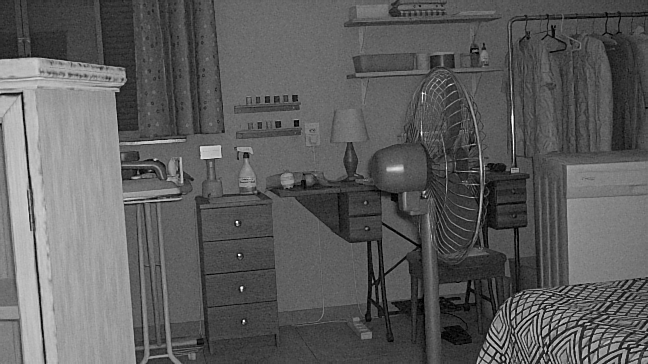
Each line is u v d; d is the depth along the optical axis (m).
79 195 1.085
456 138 1.745
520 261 4.451
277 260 4.275
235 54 4.148
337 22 4.243
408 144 1.686
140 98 3.968
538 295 1.904
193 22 4.056
